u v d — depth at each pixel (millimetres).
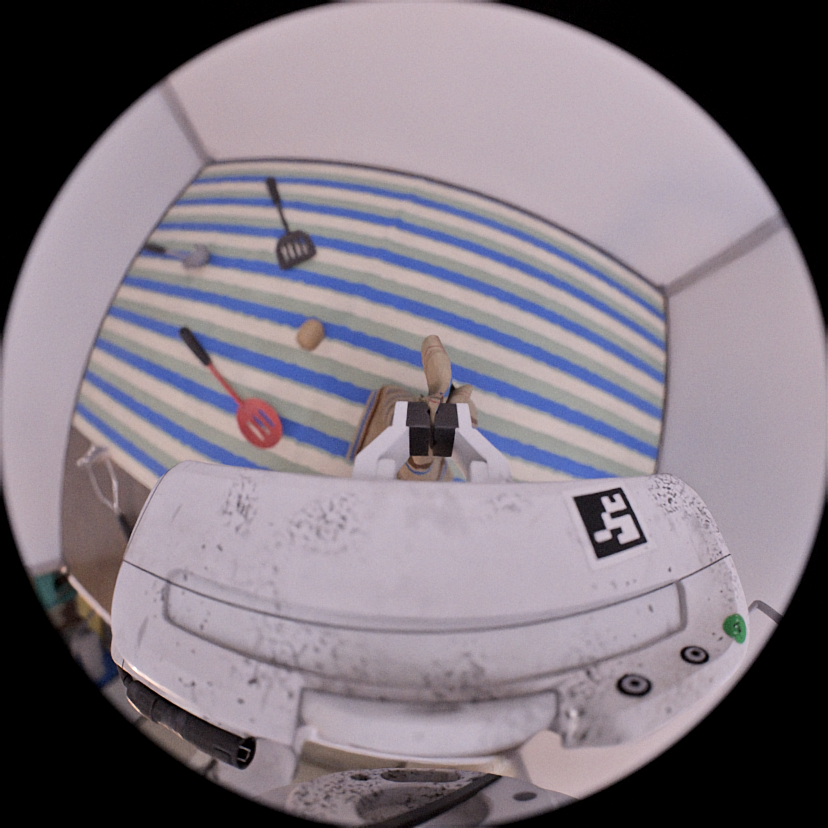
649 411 467
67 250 236
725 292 321
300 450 412
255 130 396
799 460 147
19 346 189
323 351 436
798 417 158
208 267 438
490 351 454
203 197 465
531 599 52
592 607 50
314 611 52
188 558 55
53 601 270
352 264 459
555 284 482
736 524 232
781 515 156
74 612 567
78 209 212
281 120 373
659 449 460
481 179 468
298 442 410
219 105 300
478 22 137
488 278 472
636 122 201
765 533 174
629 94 162
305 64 235
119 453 384
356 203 478
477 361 451
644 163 264
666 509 65
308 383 429
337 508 70
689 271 413
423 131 382
